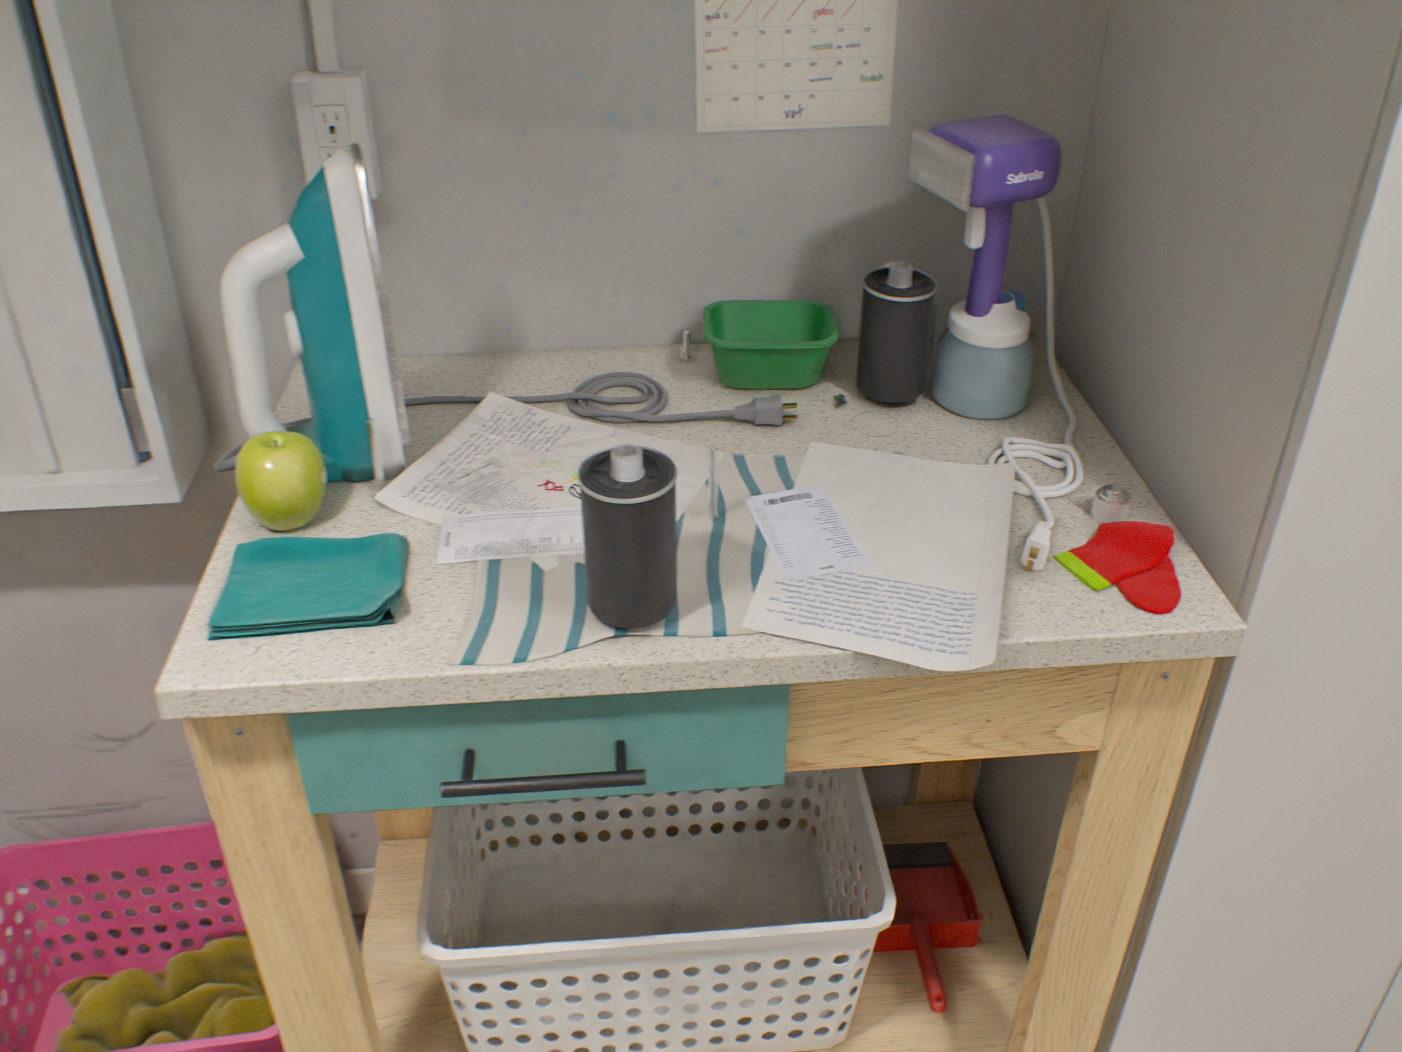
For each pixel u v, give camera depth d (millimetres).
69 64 1019
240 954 1657
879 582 989
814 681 933
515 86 1194
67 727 1572
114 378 1204
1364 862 1186
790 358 1236
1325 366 871
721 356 1239
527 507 1075
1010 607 965
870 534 1046
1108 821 1099
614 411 1200
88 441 1236
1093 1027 1273
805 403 1244
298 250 1016
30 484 1233
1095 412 1292
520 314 1325
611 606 912
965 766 1695
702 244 1301
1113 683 1006
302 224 1015
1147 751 1054
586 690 916
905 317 1175
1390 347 867
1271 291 934
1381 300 845
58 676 1526
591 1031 1330
